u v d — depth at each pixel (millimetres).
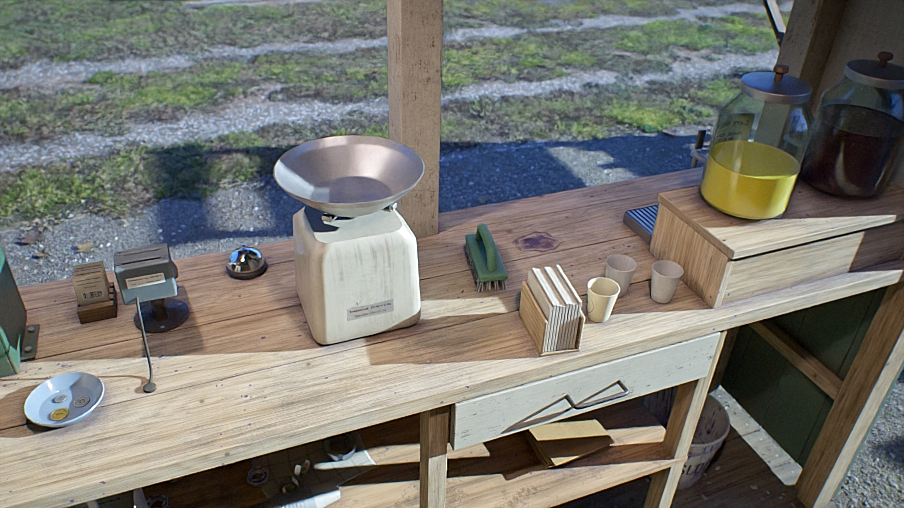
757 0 7266
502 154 4082
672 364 1456
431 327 1385
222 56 5345
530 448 1729
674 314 1442
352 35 5865
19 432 1135
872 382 1823
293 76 5013
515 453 1715
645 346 1391
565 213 1768
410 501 1592
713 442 2025
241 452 1138
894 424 2419
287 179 1256
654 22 6437
